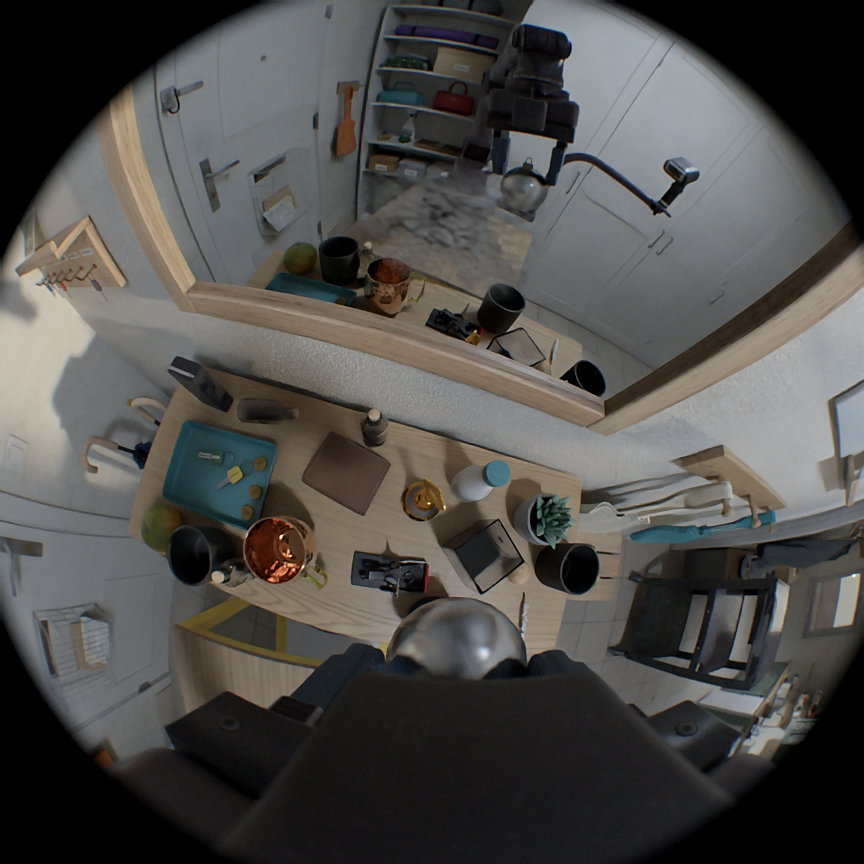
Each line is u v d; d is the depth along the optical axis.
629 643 1.357
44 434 0.212
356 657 0.067
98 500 0.457
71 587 0.256
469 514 0.441
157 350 0.407
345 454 0.407
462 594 0.399
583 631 1.329
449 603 0.098
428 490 0.342
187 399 0.379
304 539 0.295
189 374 0.279
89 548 0.389
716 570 1.321
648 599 1.284
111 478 0.524
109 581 0.463
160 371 0.532
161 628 0.743
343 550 0.381
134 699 0.340
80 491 0.372
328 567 0.368
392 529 0.407
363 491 0.397
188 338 0.344
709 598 0.877
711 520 0.675
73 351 0.279
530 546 0.447
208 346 0.362
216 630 0.914
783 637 1.166
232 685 0.303
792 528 0.688
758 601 0.592
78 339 0.286
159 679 0.596
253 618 0.998
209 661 0.307
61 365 0.244
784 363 0.119
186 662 0.286
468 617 0.088
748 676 0.381
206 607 0.938
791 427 0.171
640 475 0.463
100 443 0.378
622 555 1.539
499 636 0.082
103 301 0.231
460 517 0.436
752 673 0.376
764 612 0.511
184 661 0.286
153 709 0.438
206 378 0.310
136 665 0.471
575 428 0.365
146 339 0.364
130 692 0.344
